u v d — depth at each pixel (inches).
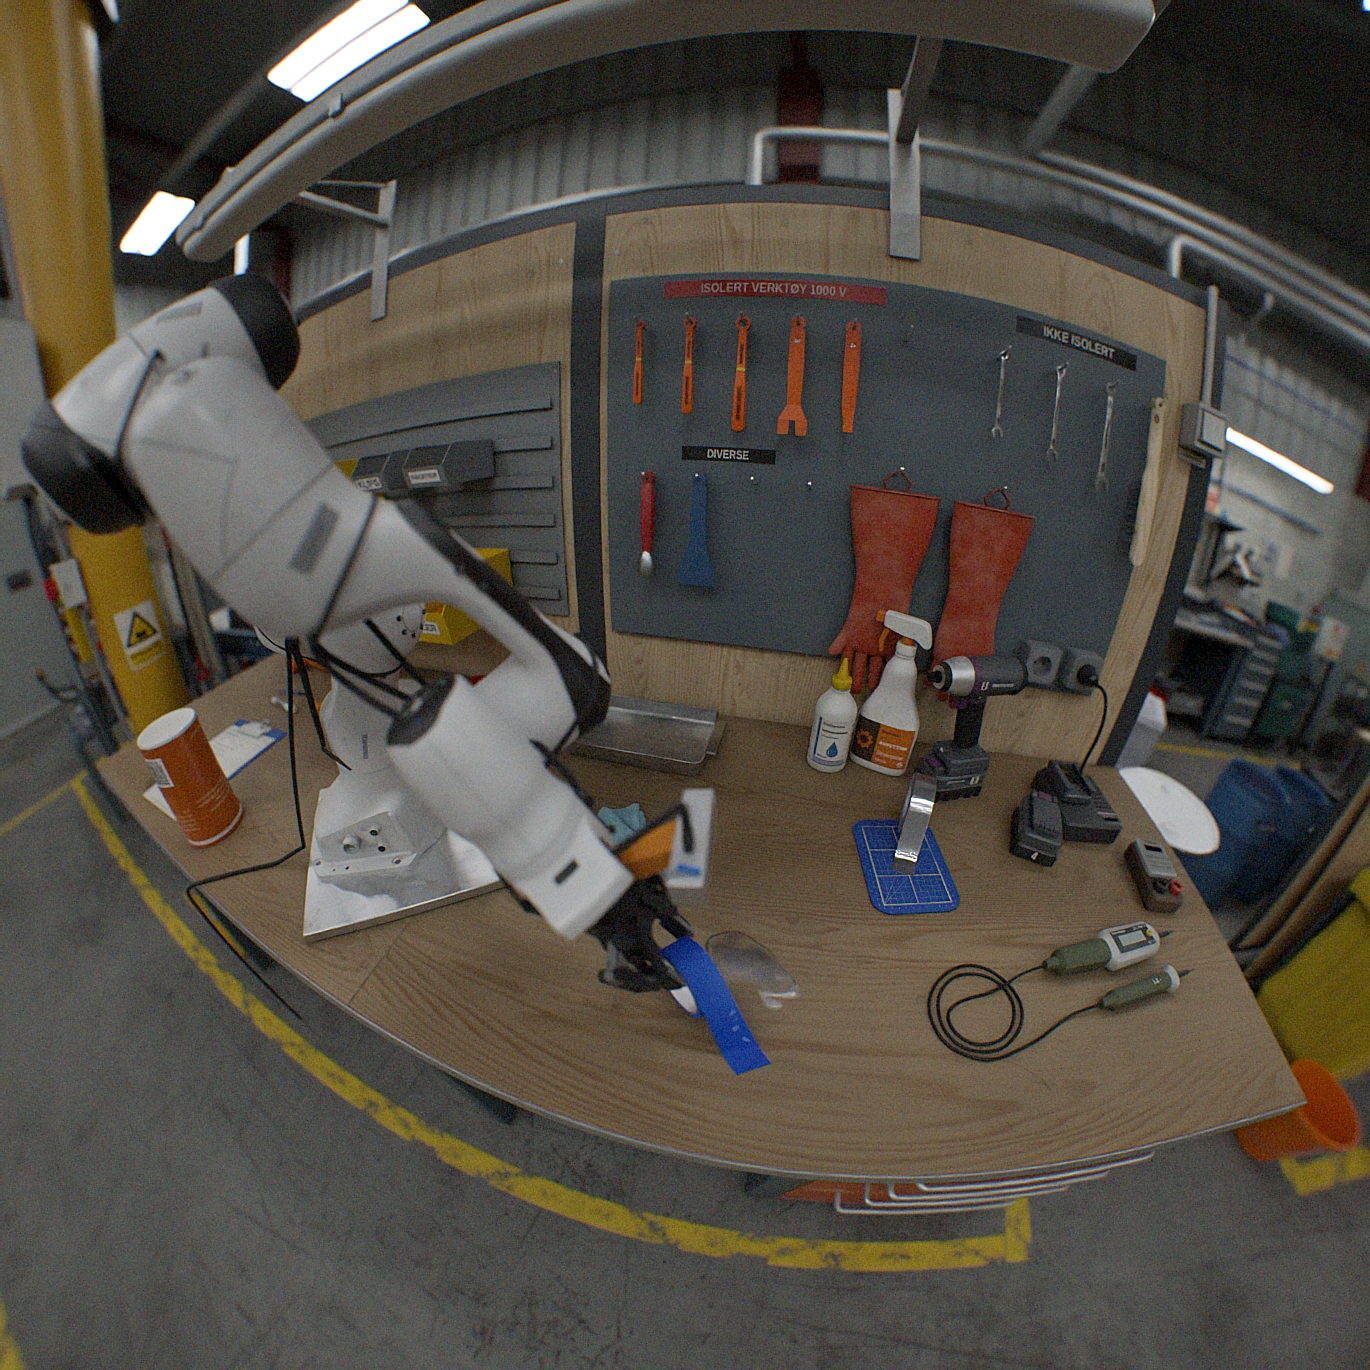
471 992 16.69
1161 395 19.21
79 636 26.92
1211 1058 10.44
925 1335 14.62
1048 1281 15.76
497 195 97.27
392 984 16.15
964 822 27.42
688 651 36.81
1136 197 50.02
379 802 20.47
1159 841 24.07
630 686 39.46
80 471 4.13
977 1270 18.79
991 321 21.00
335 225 103.88
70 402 3.58
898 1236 23.69
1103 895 20.94
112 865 43.05
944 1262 20.33
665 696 39.15
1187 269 62.28
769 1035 16.16
